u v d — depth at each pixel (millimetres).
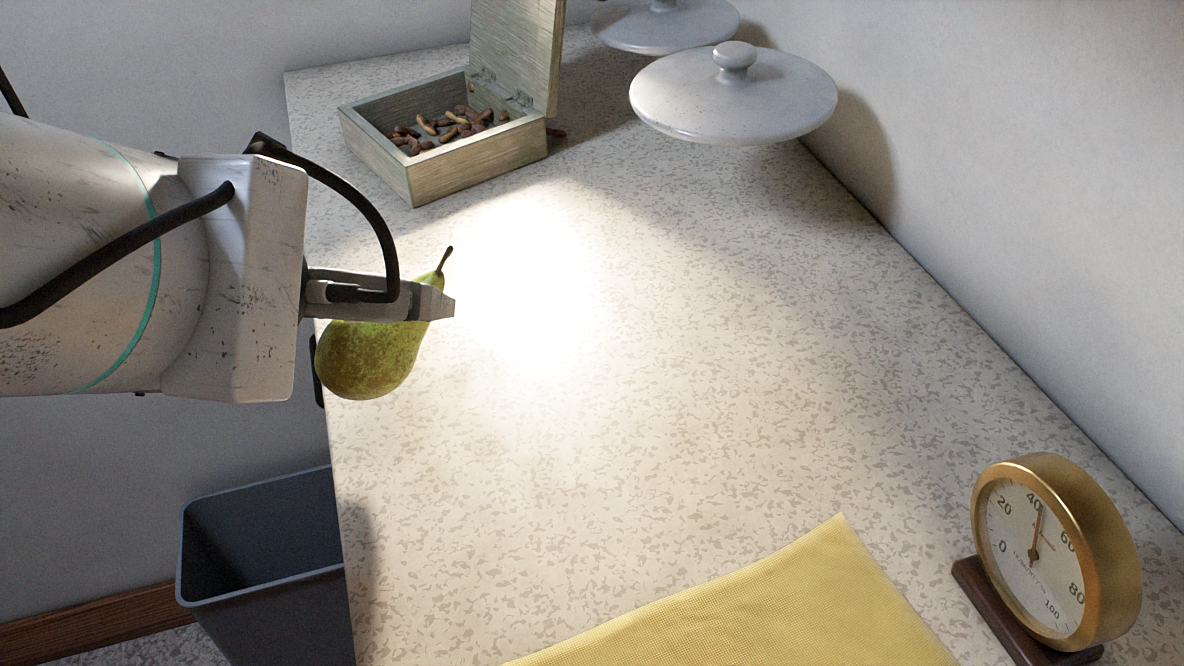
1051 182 570
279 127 1073
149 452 1303
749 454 584
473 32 908
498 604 510
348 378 560
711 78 708
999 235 629
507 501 563
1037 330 613
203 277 356
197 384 359
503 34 866
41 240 290
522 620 502
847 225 767
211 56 1003
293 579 1223
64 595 1422
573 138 894
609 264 740
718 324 679
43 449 1248
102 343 324
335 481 581
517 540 541
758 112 672
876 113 742
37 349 302
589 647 486
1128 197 515
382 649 492
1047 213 579
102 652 1492
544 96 837
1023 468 443
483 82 904
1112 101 511
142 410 1257
